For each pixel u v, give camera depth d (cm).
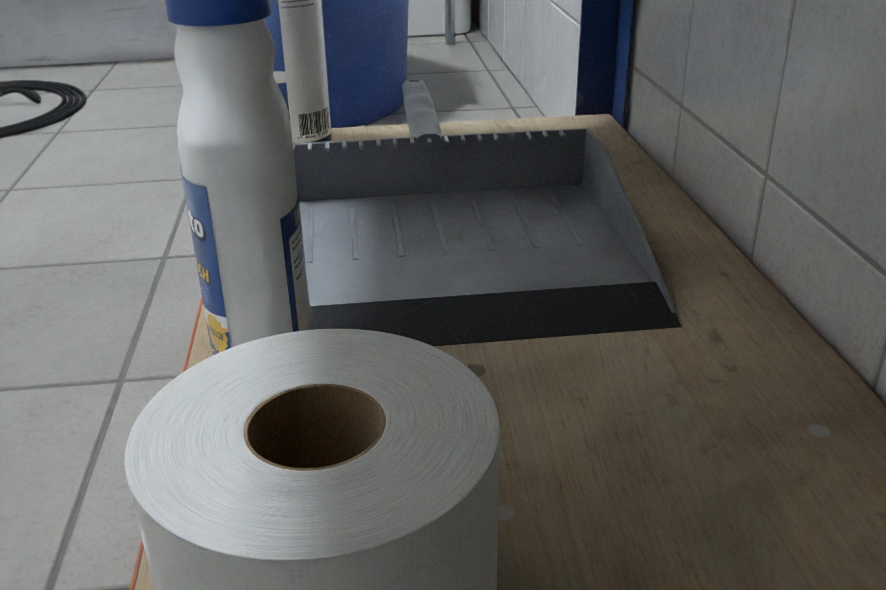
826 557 34.1
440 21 158.9
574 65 99.9
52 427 58.8
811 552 34.4
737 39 58.4
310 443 29.1
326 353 29.7
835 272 48.5
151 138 111.8
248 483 23.9
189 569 22.8
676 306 51.7
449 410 26.7
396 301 51.3
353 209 64.0
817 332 49.3
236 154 32.7
